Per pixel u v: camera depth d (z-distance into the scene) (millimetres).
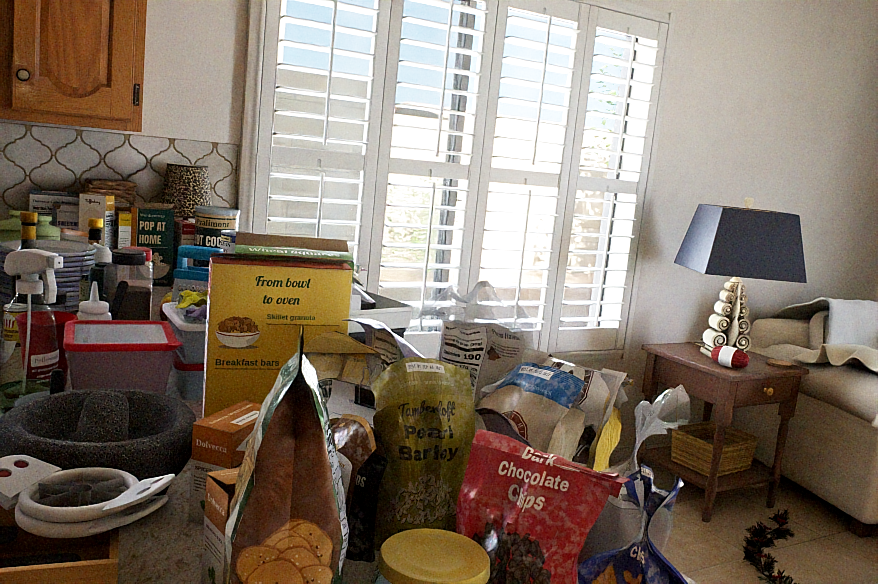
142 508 759
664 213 3685
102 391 960
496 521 758
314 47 2656
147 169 2501
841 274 4476
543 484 751
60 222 2293
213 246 2202
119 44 2106
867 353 3245
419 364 911
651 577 768
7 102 2019
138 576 806
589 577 775
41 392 1130
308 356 1096
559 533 727
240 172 2631
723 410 3160
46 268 1163
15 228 2162
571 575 730
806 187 4173
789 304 4288
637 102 3429
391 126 2861
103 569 708
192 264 2325
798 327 3820
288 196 2748
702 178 3768
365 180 2850
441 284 3101
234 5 2546
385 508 905
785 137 4014
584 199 3341
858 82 4229
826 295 4442
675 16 3453
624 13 3311
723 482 3305
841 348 3385
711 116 3721
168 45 2470
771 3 3781
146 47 2439
